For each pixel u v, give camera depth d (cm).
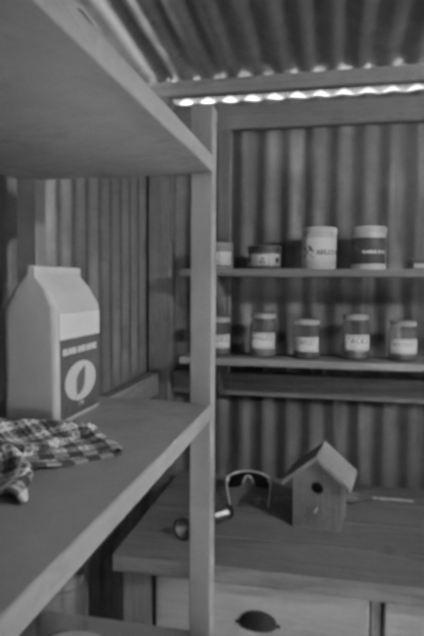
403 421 177.8
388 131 172.9
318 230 162.1
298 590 121.9
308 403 183.1
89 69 47.8
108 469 60.5
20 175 95.2
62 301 78.8
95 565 149.1
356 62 165.1
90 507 50.2
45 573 39.1
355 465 181.2
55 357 76.7
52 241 122.0
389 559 128.6
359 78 167.4
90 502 51.4
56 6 38.9
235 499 163.9
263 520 149.5
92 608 148.9
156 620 131.5
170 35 154.5
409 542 137.2
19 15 38.2
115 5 139.3
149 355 185.7
